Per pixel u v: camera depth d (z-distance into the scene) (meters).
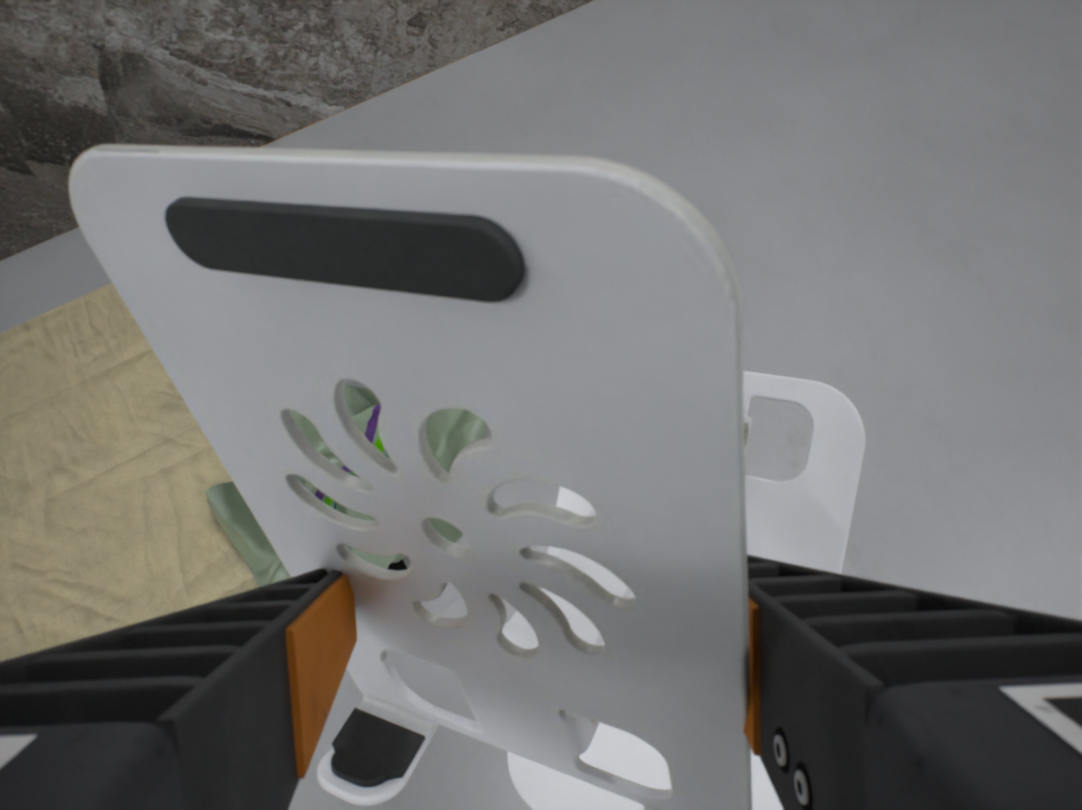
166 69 0.720
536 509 0.099
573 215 0.067
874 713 0.070
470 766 0.467
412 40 0.812
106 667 0.092
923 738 0.064
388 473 0.107
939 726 0.064
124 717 0.081
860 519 0.518
